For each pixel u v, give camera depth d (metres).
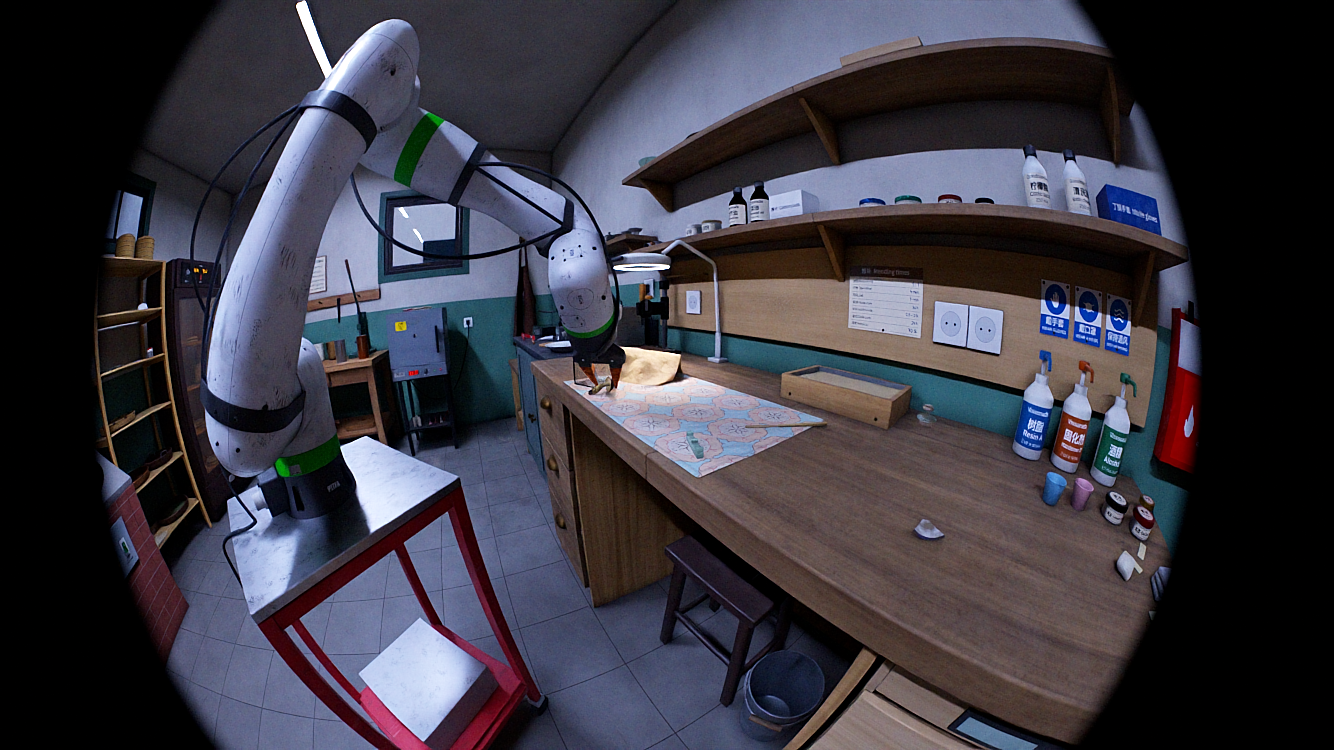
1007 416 0.384
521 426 2.822
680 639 0.932
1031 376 0.321
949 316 0.481
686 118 1.139
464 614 0.948
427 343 2.072
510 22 1.011
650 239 1.430
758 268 0.960
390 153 0.318
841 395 0.591
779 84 0.737
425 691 0.405
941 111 0.374
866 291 0.663
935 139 0.417
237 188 0.941
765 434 0.530
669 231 1.367
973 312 0.429
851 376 0.716
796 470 0.409
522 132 2.335
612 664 0.832
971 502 0.254
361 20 0.527
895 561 0.217
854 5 0.412
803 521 0.304
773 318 0.939
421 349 2.053
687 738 0.564
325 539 0.254
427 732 0.308
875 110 0.505
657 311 1.317
